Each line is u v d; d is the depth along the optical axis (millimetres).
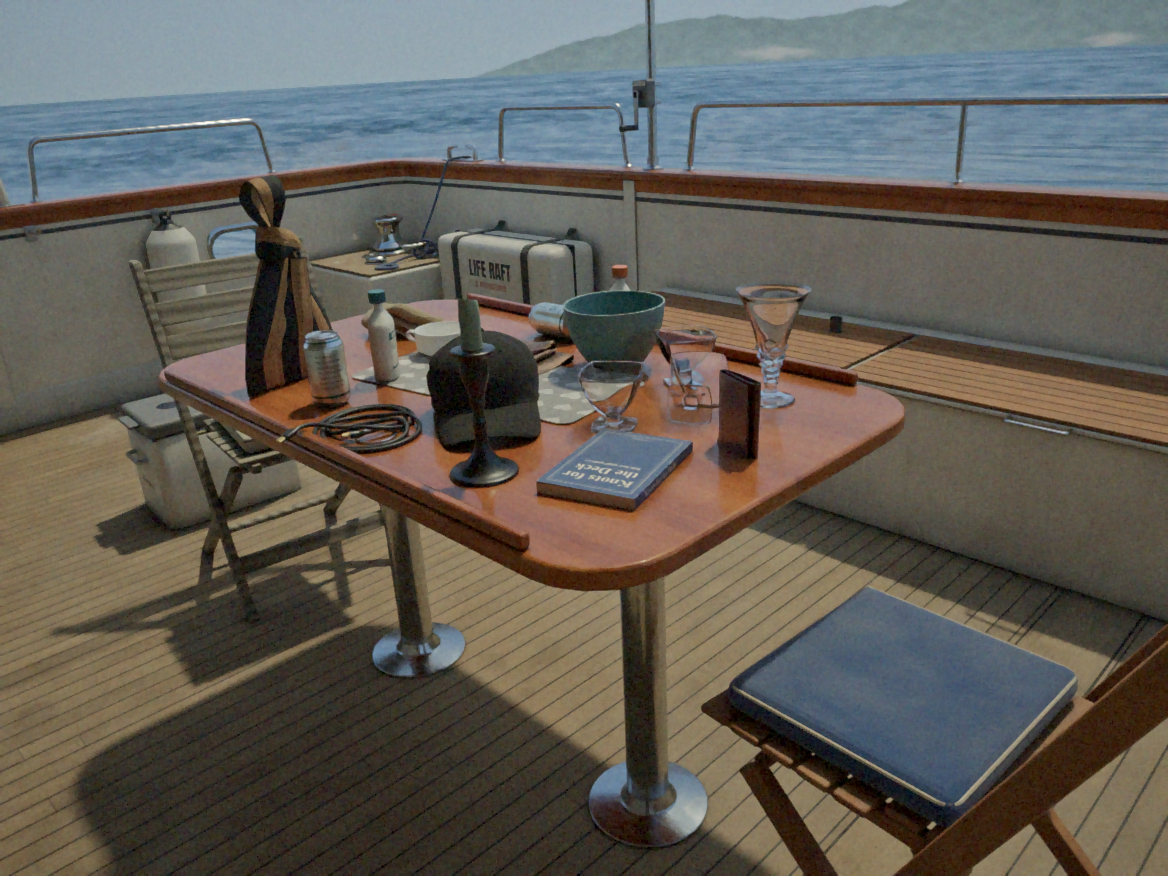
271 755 1837
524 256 3733
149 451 2722
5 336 3621
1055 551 2237
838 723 1091
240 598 2324
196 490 2807
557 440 1359
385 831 1635
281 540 2709
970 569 2362
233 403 1533
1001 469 2274
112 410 3907
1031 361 2528
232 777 1782
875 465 2532
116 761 1840
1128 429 2049
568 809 1663
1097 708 735
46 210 3603
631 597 1469
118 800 1737
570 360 1721
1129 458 2049
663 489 1184
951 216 2734
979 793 1000
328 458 1340
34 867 1592
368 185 4602
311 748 1851
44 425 3771
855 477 2591
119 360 3952
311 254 4473
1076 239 2505
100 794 1754
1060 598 2213
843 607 1322
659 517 1111
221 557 2628
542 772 1755
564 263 3700
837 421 1374
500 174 4125
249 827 1659
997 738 1052
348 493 2996
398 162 4599
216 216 4102
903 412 1400
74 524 2880
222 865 1579
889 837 1562
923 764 1020
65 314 3757
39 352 3722
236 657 2161
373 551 2617
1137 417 2112
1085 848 1518
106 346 3901
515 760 1790
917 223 2814
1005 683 1143
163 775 1796
